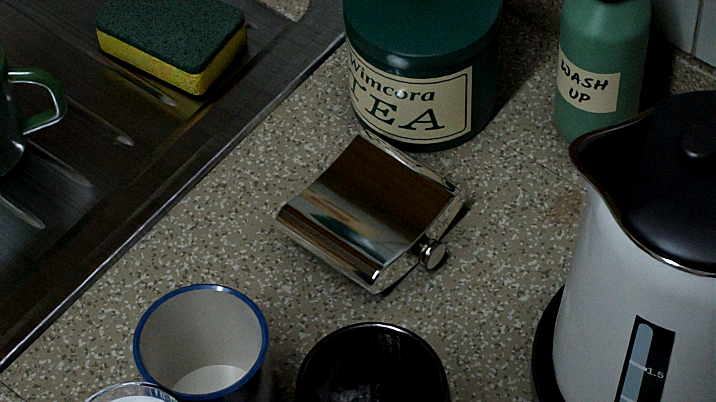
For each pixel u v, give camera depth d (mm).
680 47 1188
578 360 1011
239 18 1246
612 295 944
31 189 1206
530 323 1122
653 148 925
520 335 1117
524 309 1128
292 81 1244
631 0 1105
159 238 1173
